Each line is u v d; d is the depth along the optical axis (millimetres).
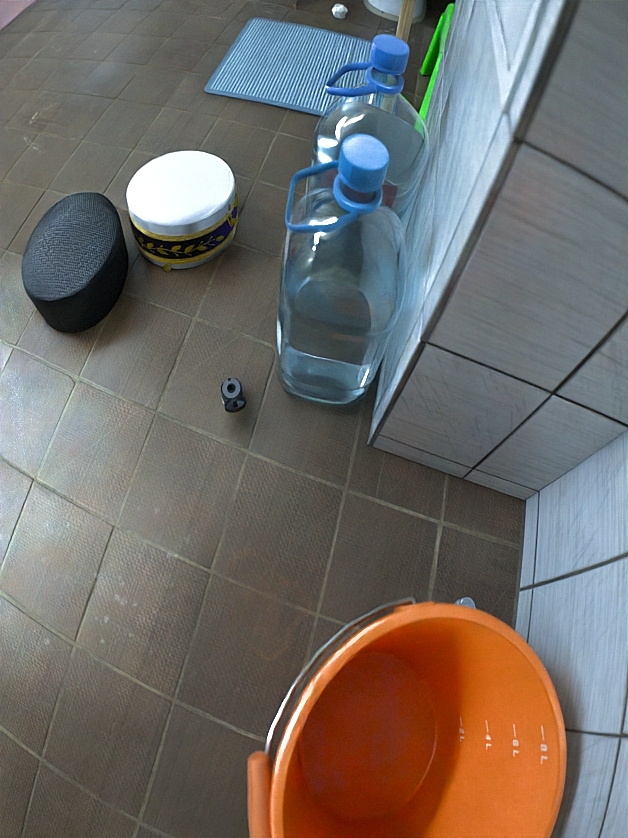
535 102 210
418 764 442
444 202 427
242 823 407
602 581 366
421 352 426
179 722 457
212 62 1052
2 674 451
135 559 540
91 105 959
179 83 1002
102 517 561
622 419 380
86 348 668
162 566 540
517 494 591
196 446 613
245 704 474
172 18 1177
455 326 378
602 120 196
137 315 700
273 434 628
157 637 500
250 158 879
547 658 418
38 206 802
